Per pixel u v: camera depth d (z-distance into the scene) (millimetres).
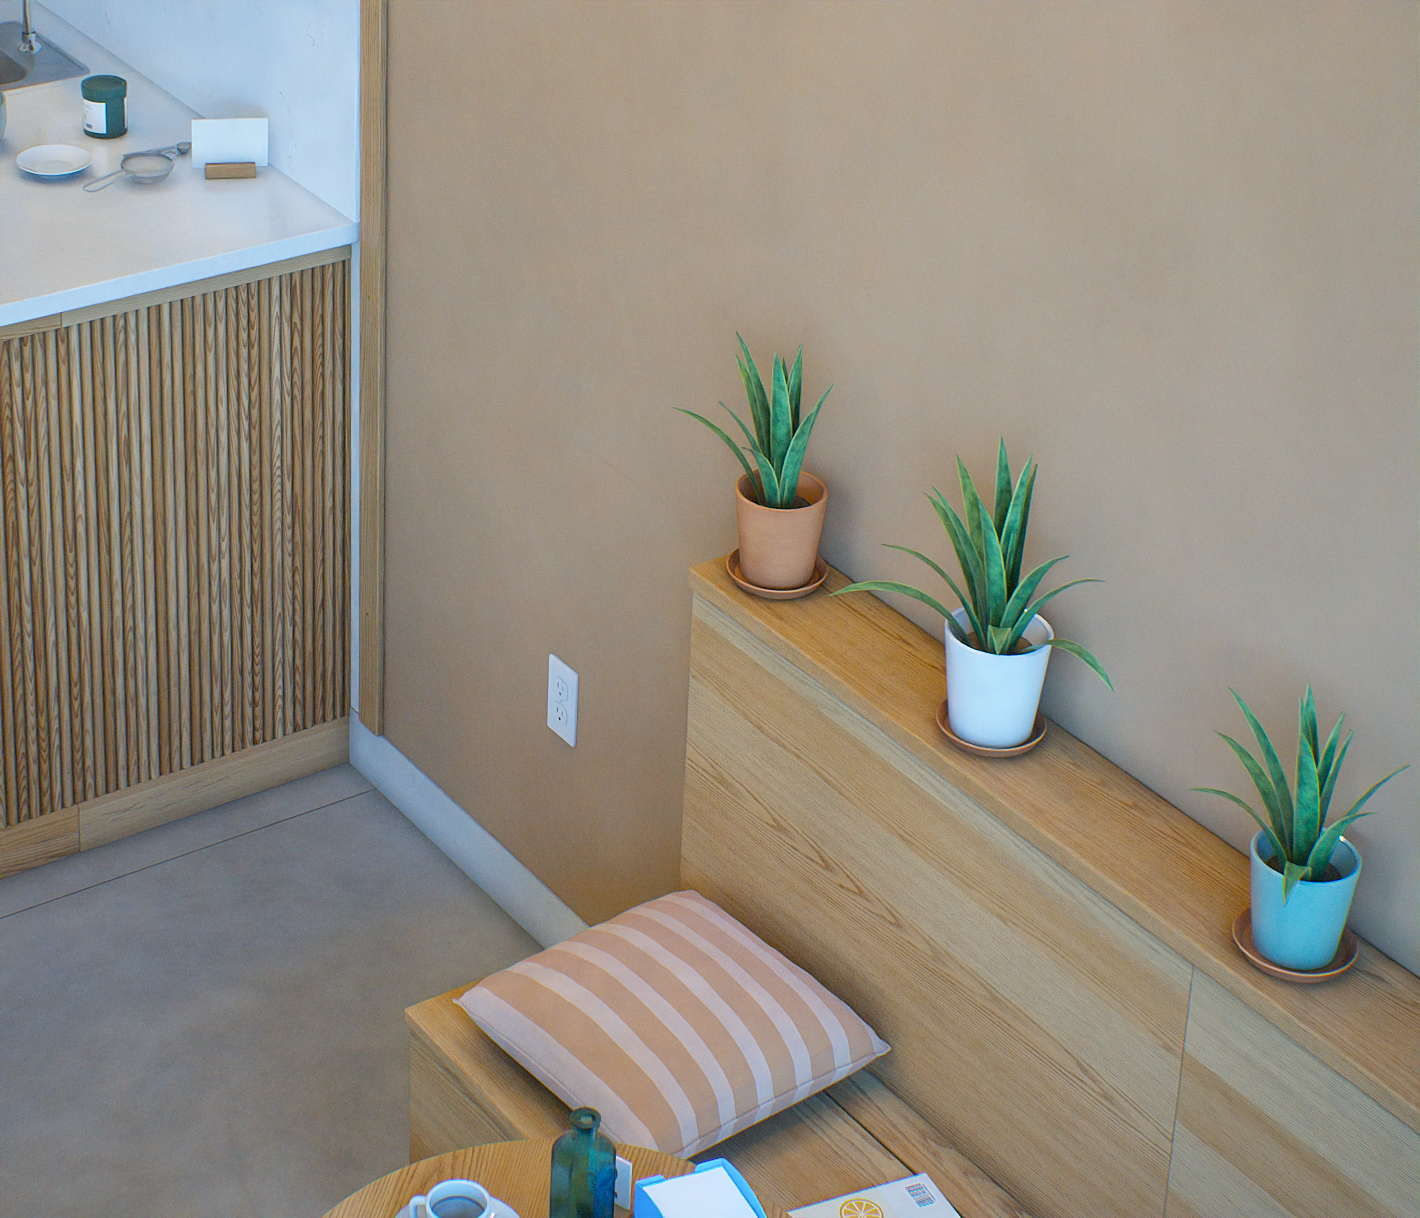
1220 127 3308
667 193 4194
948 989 3762
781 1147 3801
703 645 4059
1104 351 3529
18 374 4705
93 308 4734
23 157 5066
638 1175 3247
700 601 4044
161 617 5009
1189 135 3349
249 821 5172
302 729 5252
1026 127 3564
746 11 3964
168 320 4821
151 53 5405
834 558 4042
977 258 3682
